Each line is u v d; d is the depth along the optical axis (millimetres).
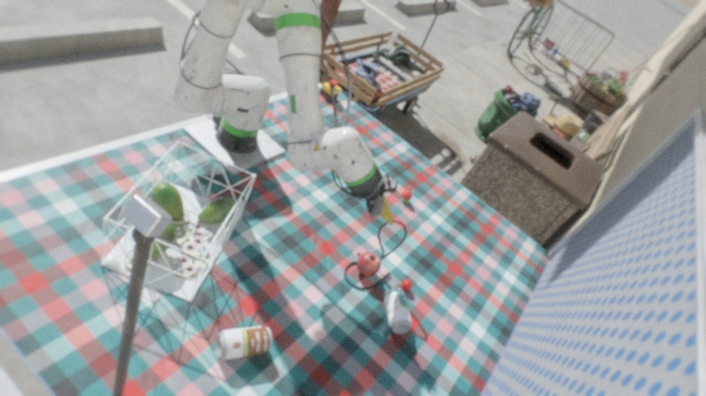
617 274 1069
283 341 1195
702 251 728
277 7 1208
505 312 1602
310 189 1666
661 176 1373
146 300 1131
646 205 1284
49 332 996
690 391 541
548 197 2487
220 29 1218
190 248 1259
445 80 4986
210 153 1587
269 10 1209
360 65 3396
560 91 6344
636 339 752
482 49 6330
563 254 1795
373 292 1433
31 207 1189
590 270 1293
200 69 1317
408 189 1821
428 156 3681
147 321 1095
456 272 1652
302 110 1240
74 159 1355
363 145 1198
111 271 1149
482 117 4279
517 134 2629
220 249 1317
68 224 1195
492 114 4138
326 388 1149
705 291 631
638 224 1217
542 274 1846
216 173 1538
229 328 1163
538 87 6088
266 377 1110
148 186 1387
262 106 1543
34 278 1065
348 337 1281
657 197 1248
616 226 1401
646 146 2316
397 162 2022
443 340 1405
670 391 574
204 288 1216
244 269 1308
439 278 1595
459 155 3895
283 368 1143
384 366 1259
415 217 1790
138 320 1088
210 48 1268
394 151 2077
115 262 1164
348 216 1642
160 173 1442
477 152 4063
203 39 1252
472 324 1500
